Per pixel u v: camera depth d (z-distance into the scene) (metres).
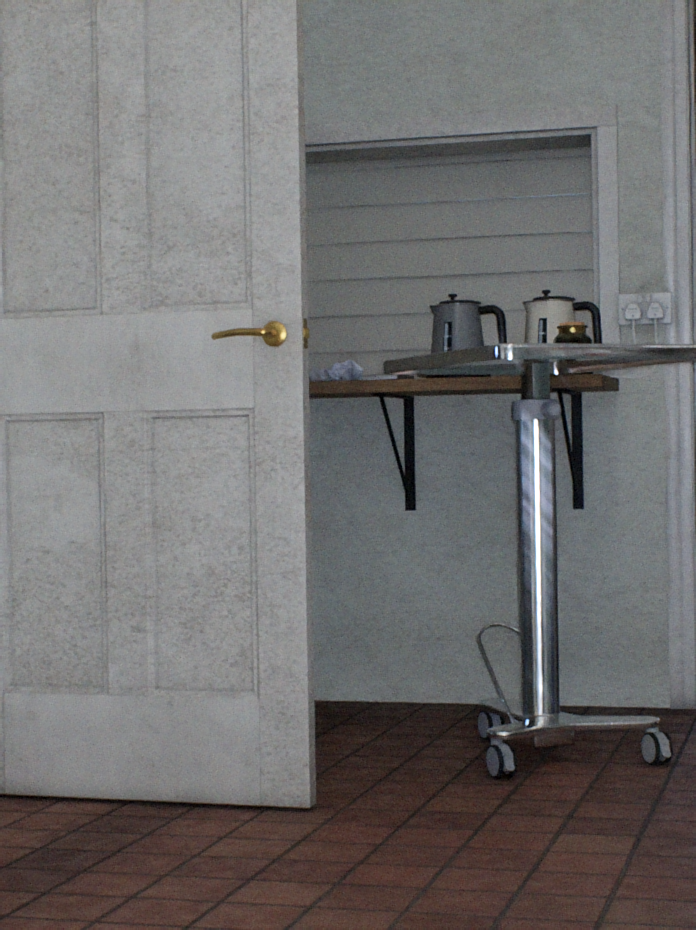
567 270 5.199
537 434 4.095
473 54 5.012
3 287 3.746
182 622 3.638
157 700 3.646
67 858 3.178
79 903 2.856
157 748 3.648
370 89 5.091
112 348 3.667
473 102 5.013
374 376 4.863
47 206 3.716
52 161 3.712
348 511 5.122
